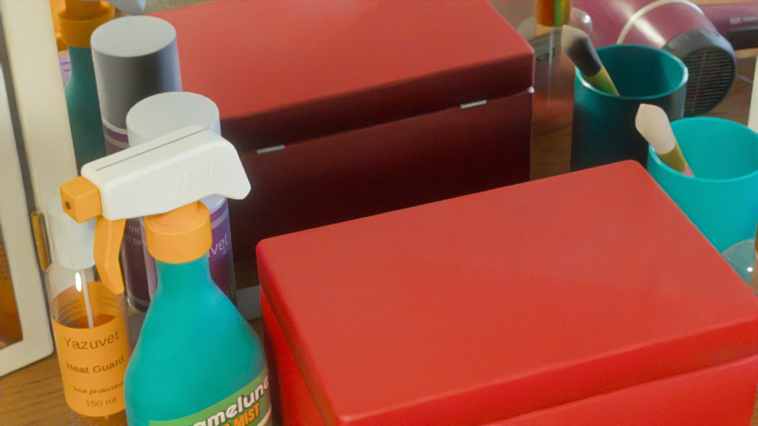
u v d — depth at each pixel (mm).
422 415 779
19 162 944
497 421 803
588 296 837
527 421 807
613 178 928
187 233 781
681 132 1020
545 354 799
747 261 1006
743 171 1023
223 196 795
